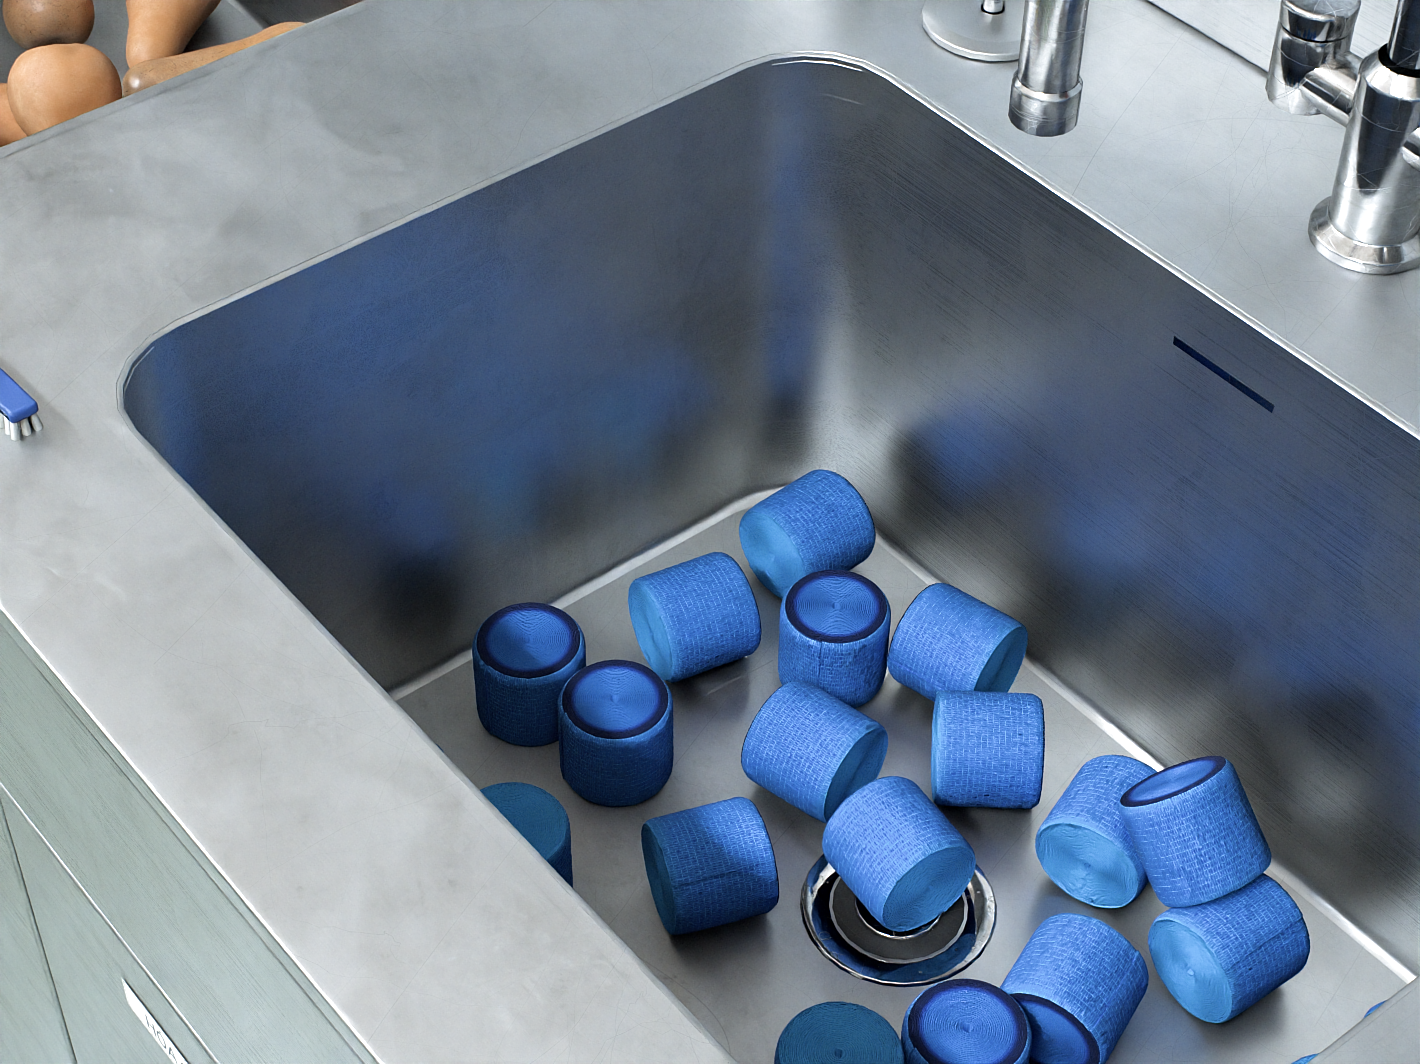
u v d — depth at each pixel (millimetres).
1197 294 1091
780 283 1299
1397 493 1045
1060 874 1186
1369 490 1057
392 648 1265
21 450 1010
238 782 889
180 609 949
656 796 1235
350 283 1117
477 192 1137
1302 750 1160
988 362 1229
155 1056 1244
